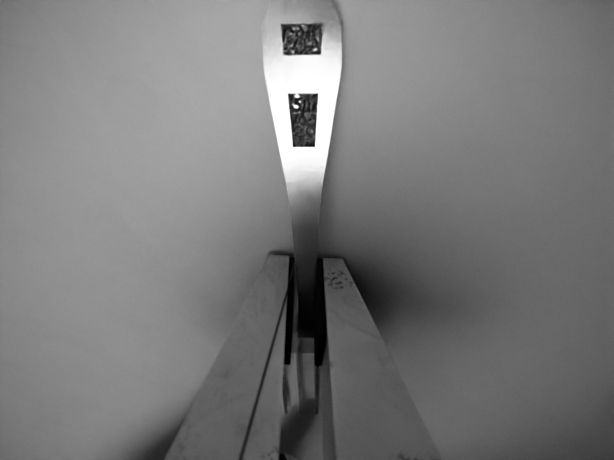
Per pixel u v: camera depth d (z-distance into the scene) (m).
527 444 0.191
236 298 0.144
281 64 0.096
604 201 0.122
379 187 0.120
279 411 0.082
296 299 0.144
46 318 0.149
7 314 0.148
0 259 0.135
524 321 0.149
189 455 0.073
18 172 0.118
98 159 0.116
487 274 0.137
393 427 0.081
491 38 0.098
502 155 0.114
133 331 0.153
